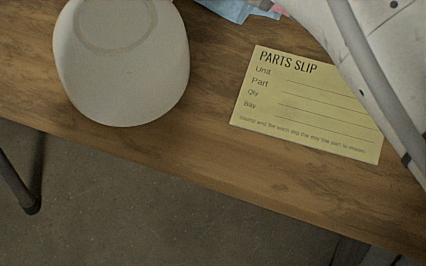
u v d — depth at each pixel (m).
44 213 1.440
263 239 1.414
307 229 1.421
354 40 0.280
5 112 0.695
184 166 0.658
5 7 0.724
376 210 0.638
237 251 1.405
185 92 0.685
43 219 1.435
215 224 1.427
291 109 0.675
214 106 0.679
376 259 0.780
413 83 0.357
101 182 1.463
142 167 1.475
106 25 0.618
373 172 0.652
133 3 0.626
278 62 0.694
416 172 0.377
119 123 0.664
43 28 0.715
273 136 0.666
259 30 0.711
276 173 0.653
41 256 1.406
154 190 1.456
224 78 0.691
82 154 1.488
